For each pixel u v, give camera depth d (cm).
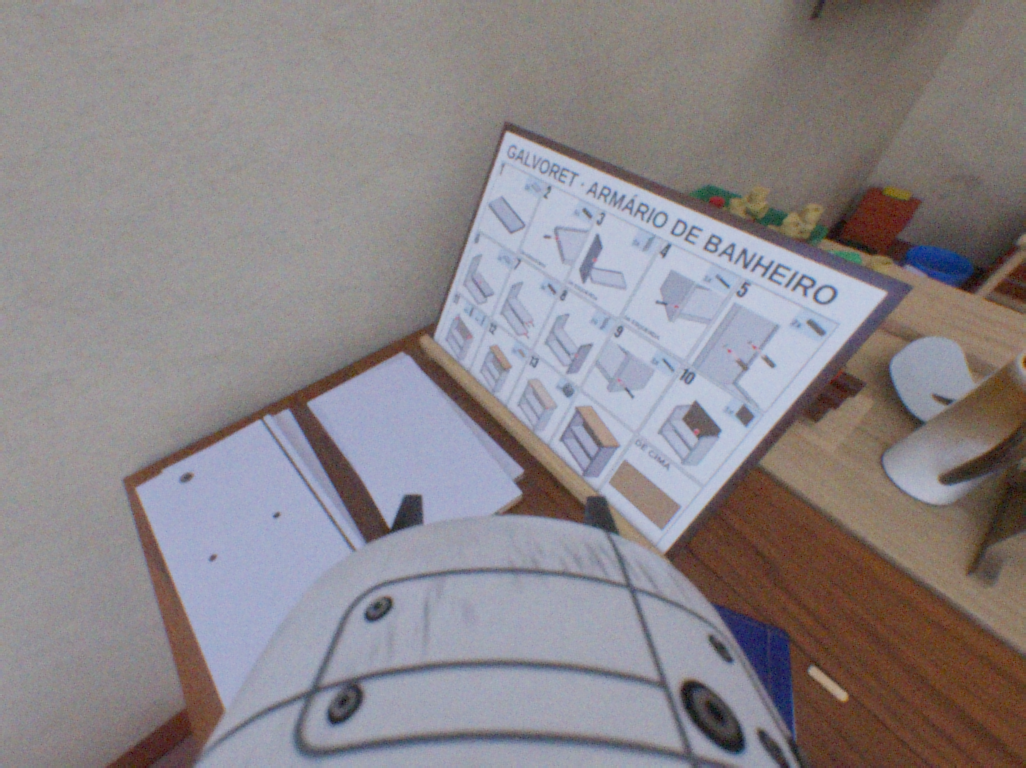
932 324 66.8
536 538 6.2
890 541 46.6
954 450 45.6
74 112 33.4
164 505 46.2
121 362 45.4
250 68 38.5
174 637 40.6
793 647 40.1
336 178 48.6
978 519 48.3
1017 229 183.8
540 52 56.1
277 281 51.0
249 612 39.3
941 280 175.4
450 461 49.7
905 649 40.0
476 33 49.4
